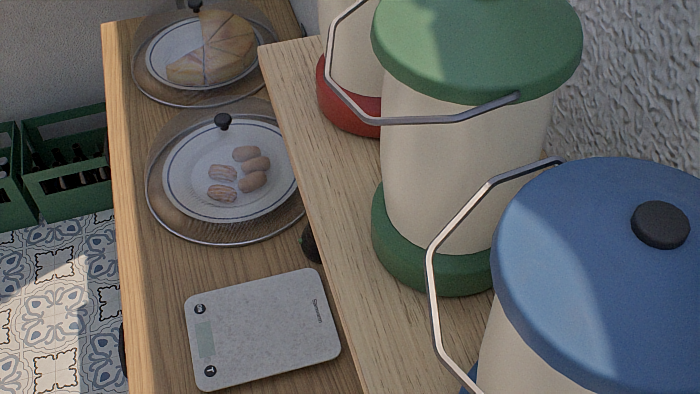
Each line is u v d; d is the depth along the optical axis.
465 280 0.426
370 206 0.495
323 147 0.535
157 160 1.308
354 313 0.438
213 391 1.000
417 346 0.421
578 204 0.248
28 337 2.079
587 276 0.228
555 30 0.325
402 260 0.429
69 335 2.081
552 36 0.322
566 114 0.486
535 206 0.256
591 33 0.432
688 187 0.257
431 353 0.418
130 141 1.343
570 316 0.225
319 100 0.551
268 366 1.005
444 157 0.353
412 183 0.380
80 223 2.368
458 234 0.400
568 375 0.225
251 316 1.060
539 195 0.260
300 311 1.065
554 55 0.317
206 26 1.505
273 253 1.160
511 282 0.239
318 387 1.001
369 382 0.407
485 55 0.312
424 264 0.267
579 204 0.248
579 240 0.236
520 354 0.260
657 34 0.370
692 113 0.357
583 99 0.459
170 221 1.169
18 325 2.107
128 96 1.431
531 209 0.256
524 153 0.359
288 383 1.006
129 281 1.128
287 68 0.599
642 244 0.227
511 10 0.319
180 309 1.091
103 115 2.521
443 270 0.420
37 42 2.231
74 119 2.497
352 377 1.011
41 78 2.334
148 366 1.027
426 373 0.410
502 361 0.276
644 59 0.386
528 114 0.339
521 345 0.258
